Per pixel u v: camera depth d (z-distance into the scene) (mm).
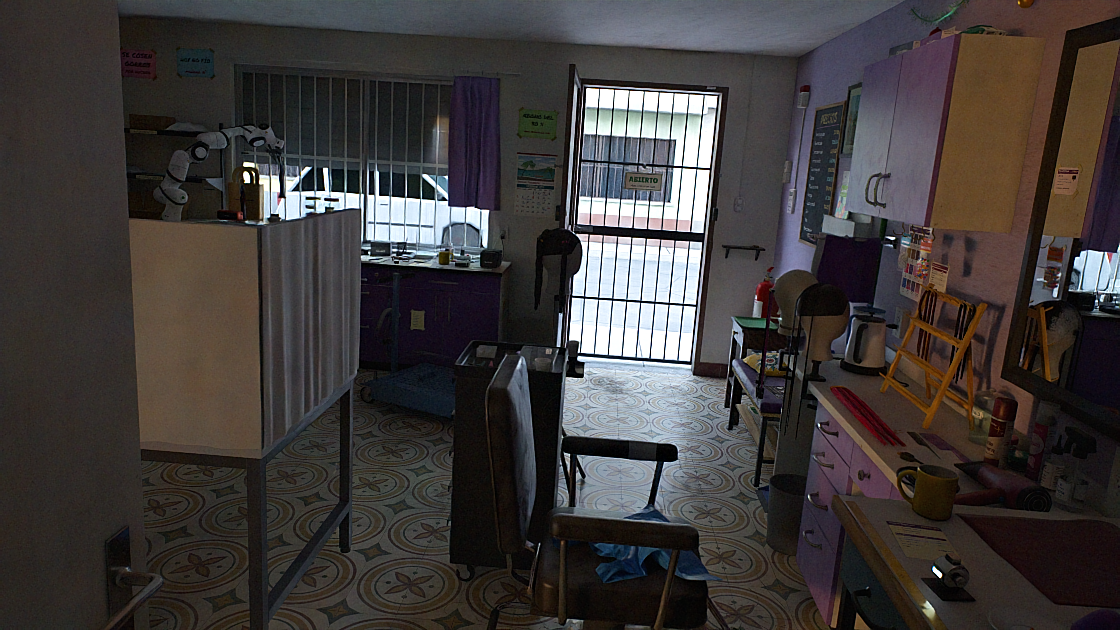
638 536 1829
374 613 2598
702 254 5811
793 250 5051
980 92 2320
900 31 3451
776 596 2864
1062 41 2199
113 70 857
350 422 2863
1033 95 2313
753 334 4629
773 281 5553
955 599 1283
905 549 1449
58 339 801
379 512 3316
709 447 4342
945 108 2337
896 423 2452
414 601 2683
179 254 1945
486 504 2714
